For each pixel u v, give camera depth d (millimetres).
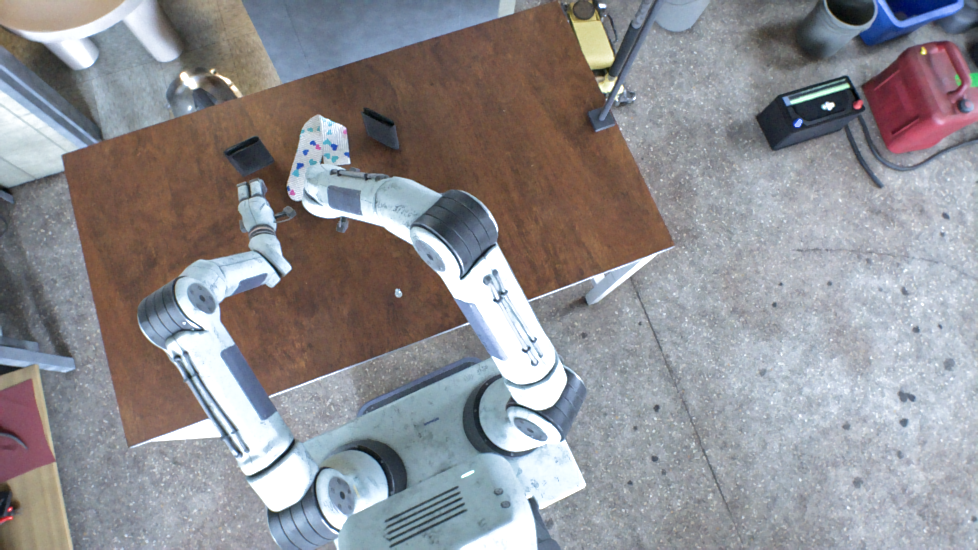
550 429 999
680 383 2287
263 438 940
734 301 2376
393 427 1213
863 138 2581
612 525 2150
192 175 1556
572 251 1543
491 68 1667
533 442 1105
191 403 1414
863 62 2679
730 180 2506
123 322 1455
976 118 2314
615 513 2161
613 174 1601
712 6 2720
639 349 2313
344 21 1971
